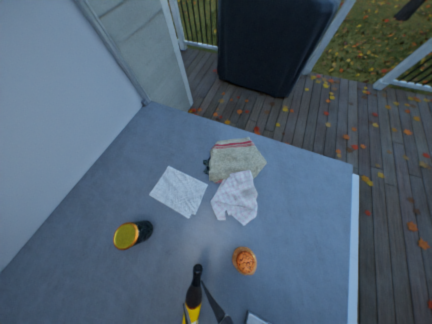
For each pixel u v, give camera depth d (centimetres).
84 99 49.3
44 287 43.3
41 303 41.7
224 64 183.7
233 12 132.3
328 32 158.4
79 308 40.9
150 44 97.6
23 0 31.7
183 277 43.0
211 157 57.4
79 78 45.9
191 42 231.9
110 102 58.1
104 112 57.3
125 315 39.8
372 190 133.7
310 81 200.4
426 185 133.7
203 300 40.5
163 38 106.7
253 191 51.4
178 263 44.5
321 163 56.8
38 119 40.7
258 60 157.6
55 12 36.5
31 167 43.0
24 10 32.2
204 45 227.7
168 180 55.9
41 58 37.1
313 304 39.3
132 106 68.8
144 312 40.0
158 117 70.7
